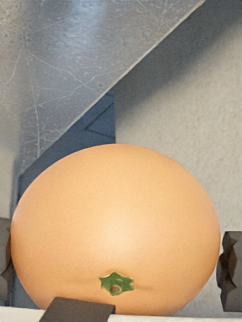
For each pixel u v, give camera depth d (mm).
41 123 339
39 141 357
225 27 458
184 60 499
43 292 113
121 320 85
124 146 125
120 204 109
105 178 113
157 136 497
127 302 110
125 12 260
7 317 84
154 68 543
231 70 433
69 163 121
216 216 125
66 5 255
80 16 262
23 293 476
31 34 272
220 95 435
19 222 120
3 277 123
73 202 111
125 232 107
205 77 461
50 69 296
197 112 455
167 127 488
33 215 116
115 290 106
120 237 106
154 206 110
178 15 263
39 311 87
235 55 434
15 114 330
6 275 125
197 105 459
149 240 107
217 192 400
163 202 111
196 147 441
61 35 273
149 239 107
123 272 106
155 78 535
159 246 108
